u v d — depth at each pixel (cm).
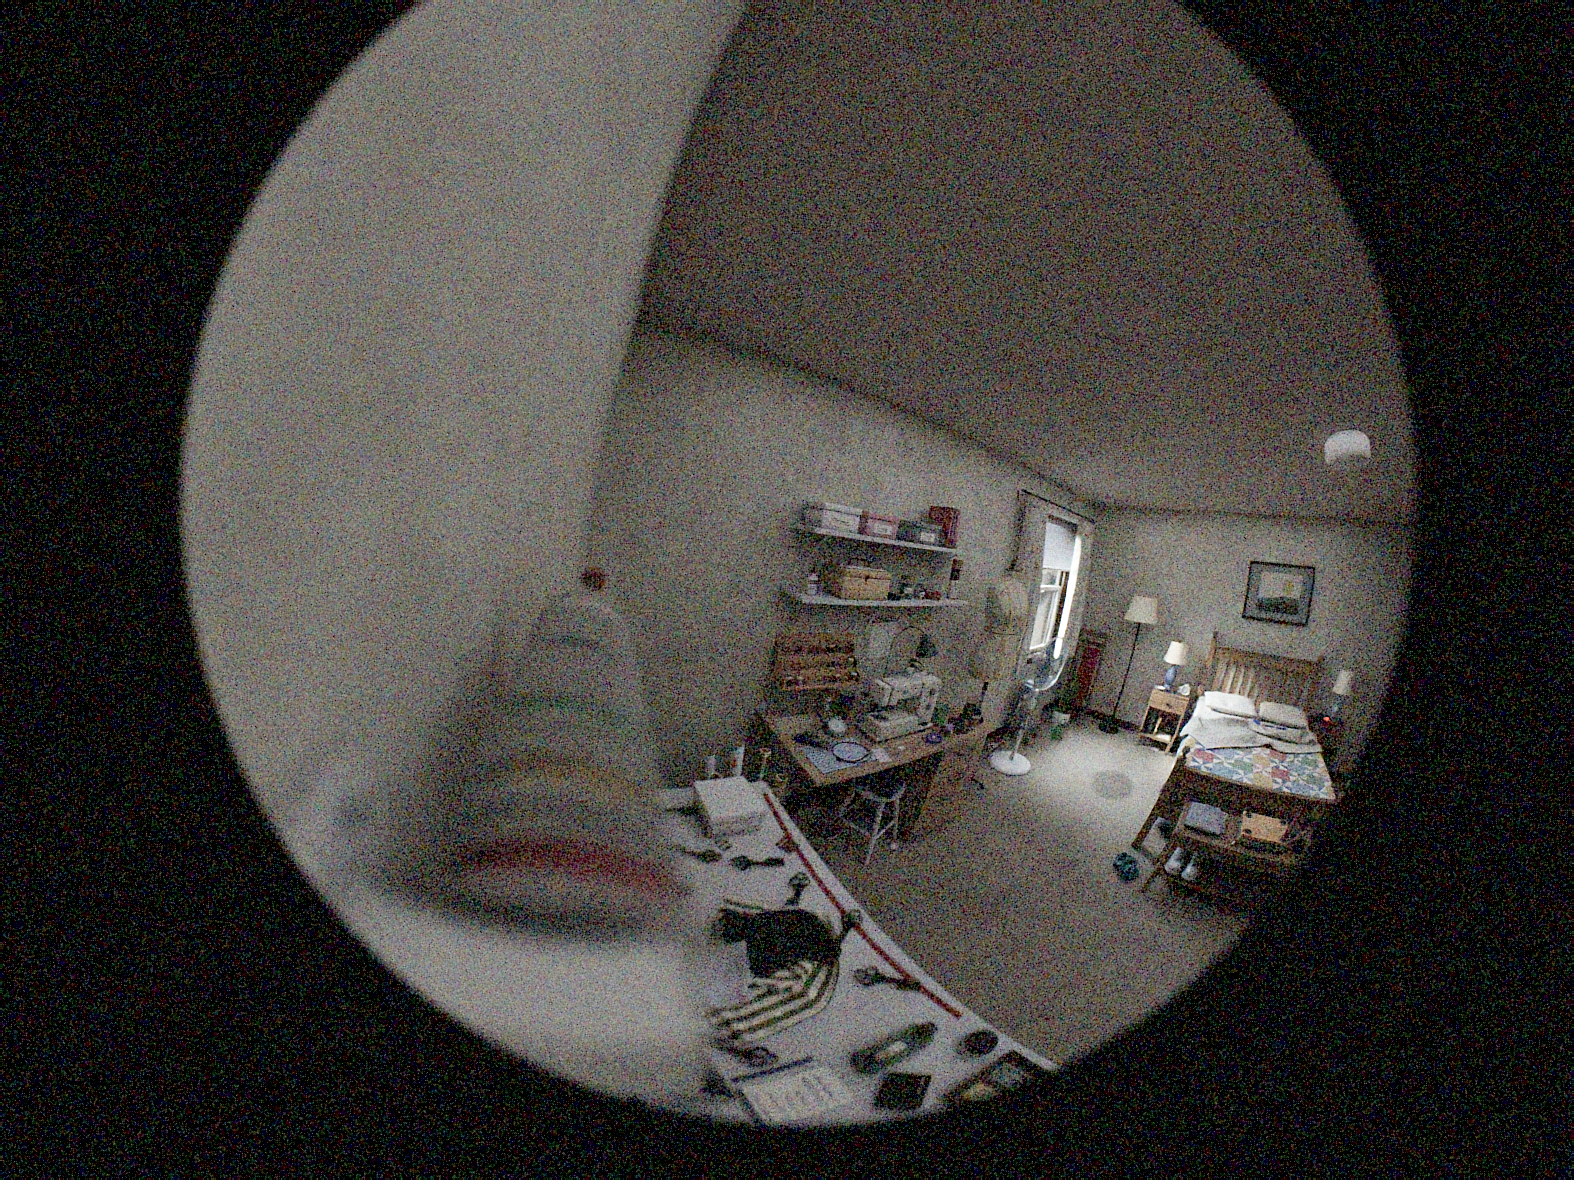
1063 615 317.3
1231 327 51.7
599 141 15.1
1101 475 242.3
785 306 125.2
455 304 9.1
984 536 250.4
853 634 199.5
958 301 100.2
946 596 216.3
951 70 31.1
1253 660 152.4
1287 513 143.6
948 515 202.8
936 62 30.3
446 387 10.4
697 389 157.6
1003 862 126.7
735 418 166.1
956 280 90.5
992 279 85.0
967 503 239.7
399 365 6.8
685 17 11.7
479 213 7.9
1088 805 160.3
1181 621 244.8
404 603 8.7
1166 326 69.3
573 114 9.9
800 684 168.3
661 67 15.7
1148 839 102.4
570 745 9.4
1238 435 97.5
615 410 142.0
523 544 29.5
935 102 38.8
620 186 26.0
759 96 43.4
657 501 151.6
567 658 16.3
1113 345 91.1
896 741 156.2
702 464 160.0
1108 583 336.1
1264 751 73.0
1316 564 106.4
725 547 165.8
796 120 48.9
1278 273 25.0
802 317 131.4
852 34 28.2
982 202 59.9
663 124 28.1
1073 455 216.1
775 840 72.0
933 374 157.7
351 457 5.2
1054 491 303.8
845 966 33.7
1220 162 17.2
